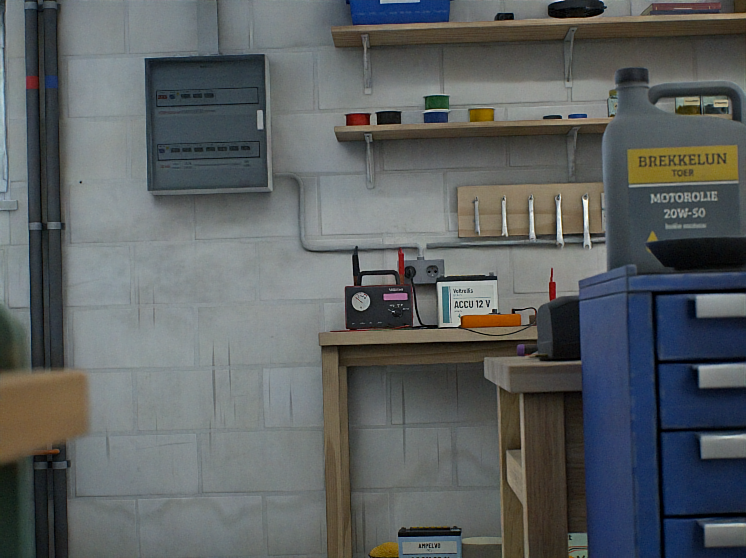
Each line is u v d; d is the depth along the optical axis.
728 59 4.569
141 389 4.572
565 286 4.554
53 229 4.540
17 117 4.612
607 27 4.407
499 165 4.572
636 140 1.928
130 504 4.559
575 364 2.104
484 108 4.403
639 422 1.614
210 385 4.567
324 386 3.978
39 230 4.549
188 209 4.590
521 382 2.104
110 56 4.614
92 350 4.579
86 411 0.639
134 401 4.572
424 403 4.550
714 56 4.571
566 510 2.116
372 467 4.546
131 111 4.605
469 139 4.577
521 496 2.339
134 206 4.594
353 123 4.432
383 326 4.267
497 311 4.395
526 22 4.345
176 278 4.582
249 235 4.581
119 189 4.597
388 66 4.592
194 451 4.561
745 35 4.573
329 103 4.591
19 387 0.530
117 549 4.554
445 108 4.449
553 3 4.410
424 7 4.388
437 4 4.387
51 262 4.537
